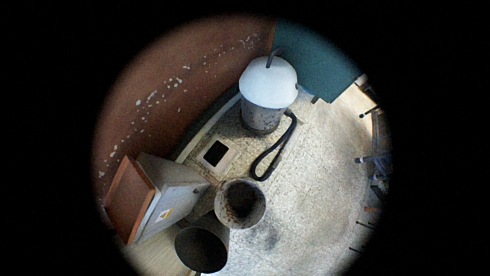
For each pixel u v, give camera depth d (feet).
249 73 0.989
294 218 1.852
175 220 1.309
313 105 2.499
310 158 2.132
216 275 1.544
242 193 1.946
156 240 1.075
